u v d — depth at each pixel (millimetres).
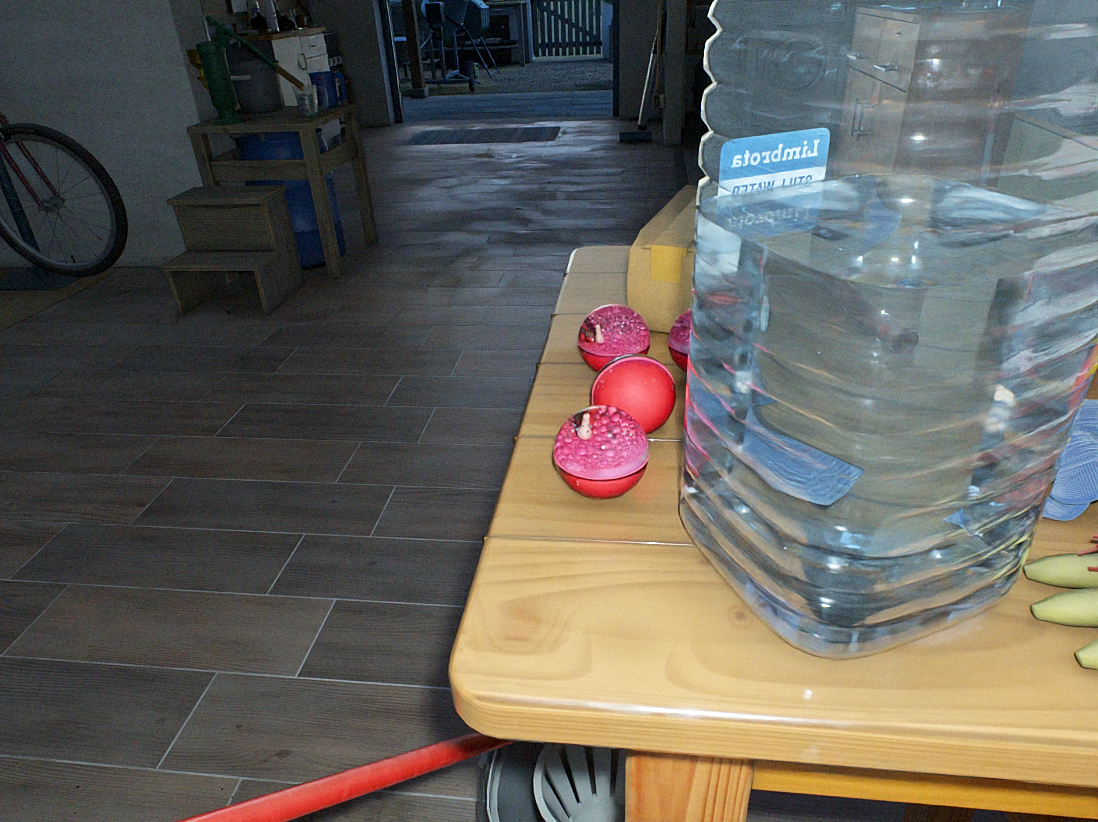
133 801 1150
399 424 2111
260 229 2878
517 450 567
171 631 1457
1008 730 343
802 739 355
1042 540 452
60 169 3281
